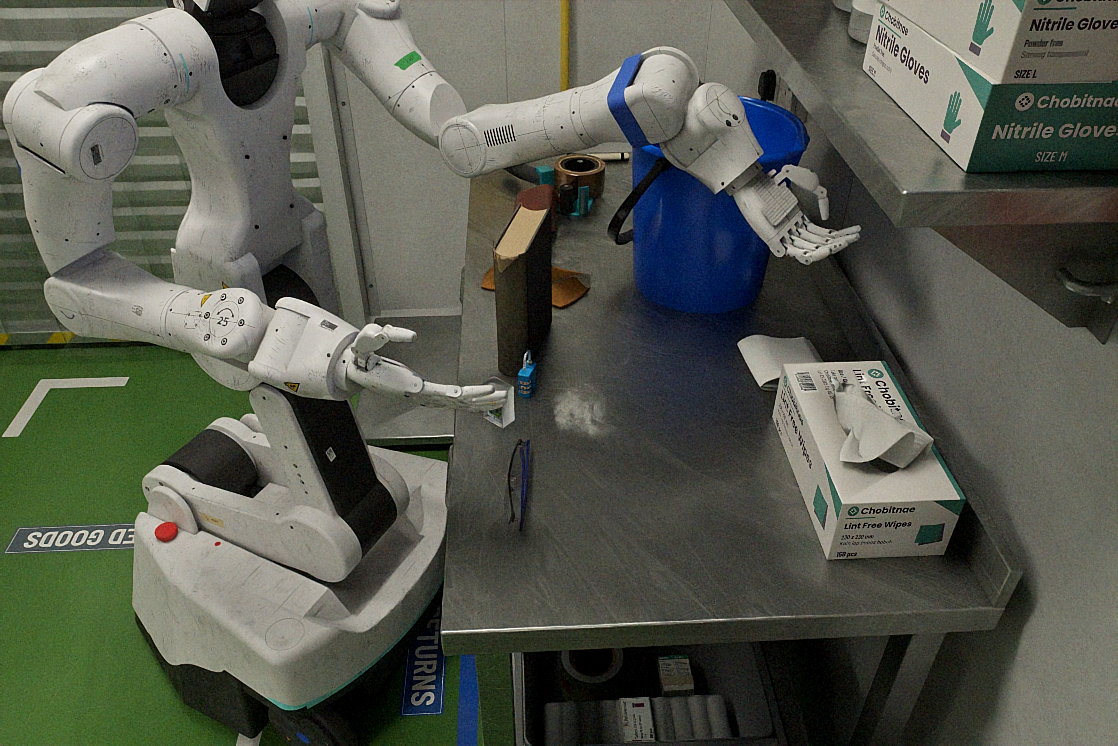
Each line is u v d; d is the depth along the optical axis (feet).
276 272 4.520
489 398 2.931
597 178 5.499
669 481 3.537
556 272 4.682
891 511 3.072
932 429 3.499
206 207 4.022
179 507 5.365
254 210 3.996
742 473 3.576
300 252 4.463
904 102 2.491
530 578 3.140
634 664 5.568
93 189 3.327
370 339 2.862
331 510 4.976
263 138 3.872
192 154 3.856
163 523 5.476
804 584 3.124
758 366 4.070
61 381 8.733
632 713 4.771
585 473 3.572
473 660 6.197
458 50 7.859
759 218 3.606
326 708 5.254
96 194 3.369
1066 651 2.848
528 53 7.911
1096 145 2.140
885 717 3.617
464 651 3.018
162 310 3.437
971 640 3.460
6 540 7.070
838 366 3.667
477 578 3.139
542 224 3.936
